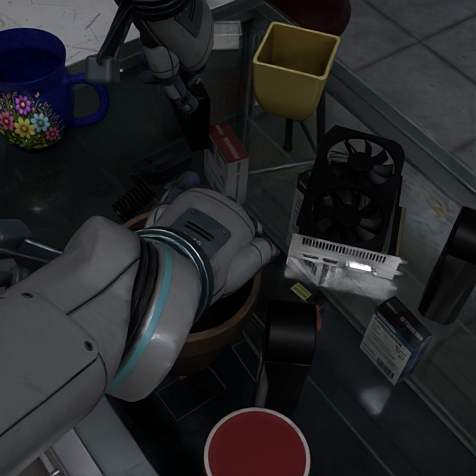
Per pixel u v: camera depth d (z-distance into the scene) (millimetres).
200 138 844
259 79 849
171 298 339
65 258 333
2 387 235
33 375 249
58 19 1007
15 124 784
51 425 253
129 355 332
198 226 470
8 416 229
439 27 2627
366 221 767
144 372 337
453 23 2648
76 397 269
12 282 312
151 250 355
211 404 1149
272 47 902
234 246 481
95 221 350
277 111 890
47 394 250
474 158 2222
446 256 649
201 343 583
